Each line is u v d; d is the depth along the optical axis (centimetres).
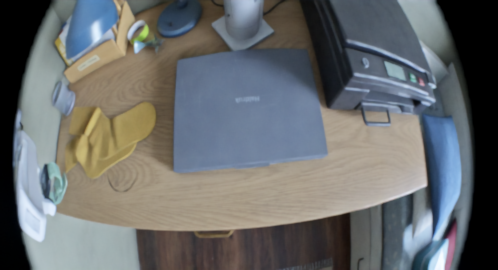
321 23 39.0
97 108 44.5
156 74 46.8
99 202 40.8
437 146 42.7
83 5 13.9
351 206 40.6
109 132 43.4
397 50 30.5
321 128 40.9
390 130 43.9
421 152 42.7
